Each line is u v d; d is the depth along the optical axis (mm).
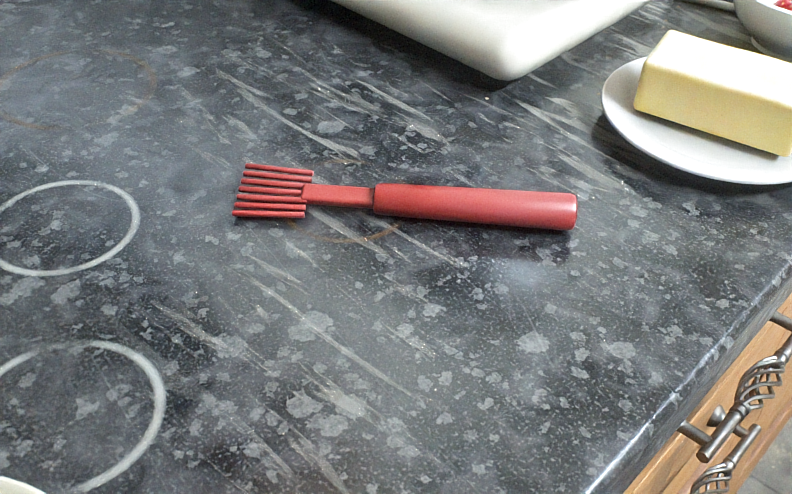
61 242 453
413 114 563
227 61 603
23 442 358
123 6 658
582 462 364
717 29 677
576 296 440
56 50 603
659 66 530
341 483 351
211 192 491
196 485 347
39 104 551
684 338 421
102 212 473
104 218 469
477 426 375
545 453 366
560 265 458
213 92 571
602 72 617
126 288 429
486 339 415
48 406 373
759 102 510
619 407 387
